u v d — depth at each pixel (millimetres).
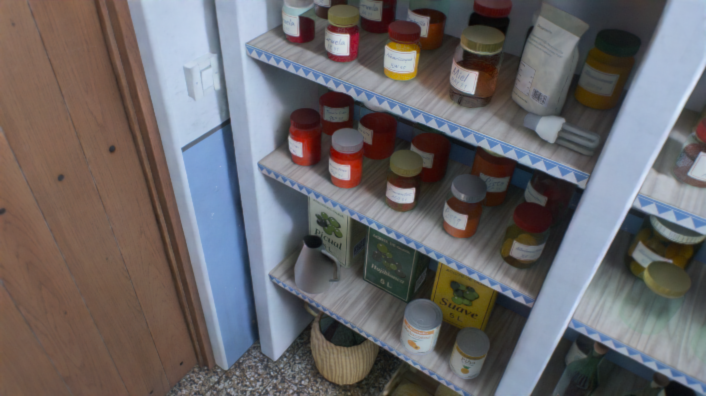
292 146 1339
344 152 1240
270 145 1405
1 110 1015
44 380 1387
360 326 1542
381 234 1489
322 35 1199
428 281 1674
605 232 897
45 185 1158
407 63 1028
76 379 1485
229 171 1506
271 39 1175
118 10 1074
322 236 1686
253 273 1718
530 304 1099
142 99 1215
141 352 1681
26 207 1142
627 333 1030
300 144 1320
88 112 1173
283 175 1346
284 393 1927
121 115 1250
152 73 1177
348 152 1241
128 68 1164
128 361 1645
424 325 1412
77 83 1123
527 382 1229
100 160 1252
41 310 1287
